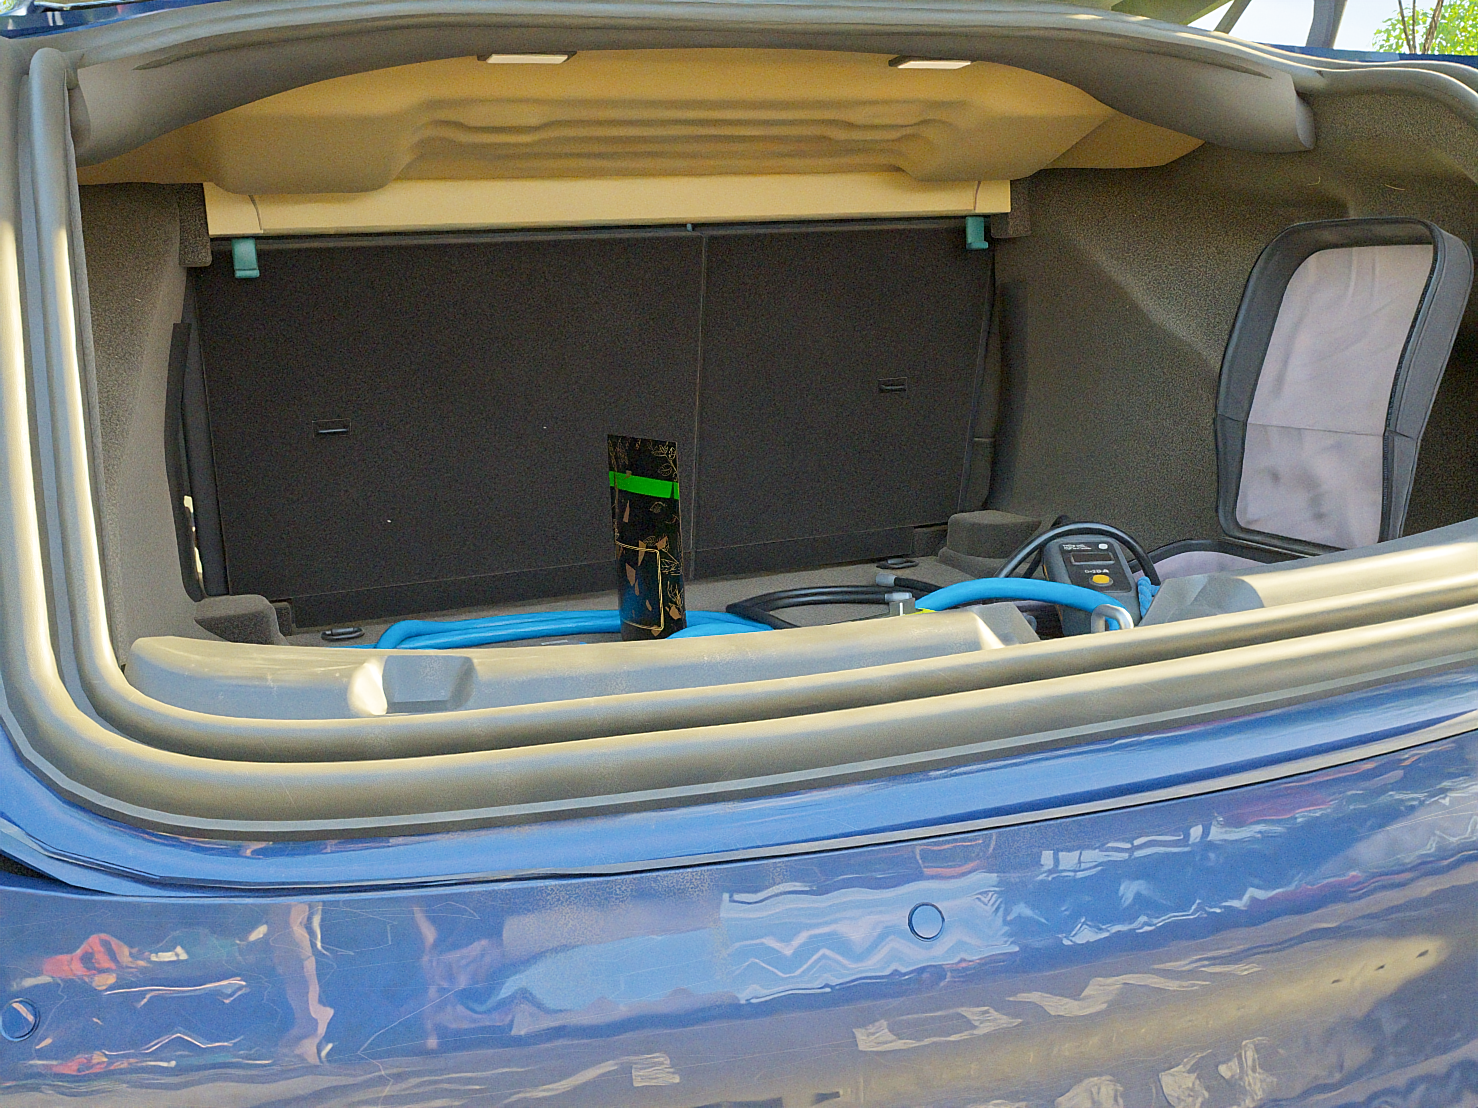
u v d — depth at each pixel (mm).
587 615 1618
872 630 773
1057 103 1454
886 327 1793
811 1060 646
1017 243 1772
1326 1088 773
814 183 1625
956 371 1861
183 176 1365
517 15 1093
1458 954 794
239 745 674
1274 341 1425
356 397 1581
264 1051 609
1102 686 754
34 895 614
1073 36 1275
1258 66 1335
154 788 650
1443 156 1267
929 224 1776
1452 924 767
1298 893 714
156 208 1358
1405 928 748
